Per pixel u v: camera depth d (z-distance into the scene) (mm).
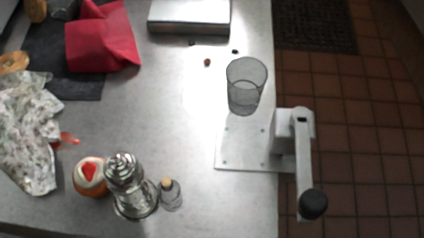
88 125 743
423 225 1473
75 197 660
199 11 848
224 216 638
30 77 801
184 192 664
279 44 2045
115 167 519
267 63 820
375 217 1513
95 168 618
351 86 1894
